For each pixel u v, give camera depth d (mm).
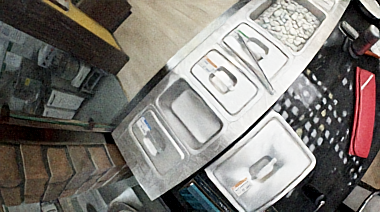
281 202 446
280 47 443
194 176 584
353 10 430
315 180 417
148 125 544
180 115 619
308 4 442
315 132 461
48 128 320
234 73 480
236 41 498
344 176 362
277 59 441
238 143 469
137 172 527
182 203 573
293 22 479
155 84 567
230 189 444
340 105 434
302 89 509
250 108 445
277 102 537
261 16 535
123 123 589
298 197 426
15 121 212
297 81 522
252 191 419
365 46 317
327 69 478
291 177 386
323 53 493
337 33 472
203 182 548
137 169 530
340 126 420
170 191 594
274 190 395
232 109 461
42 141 299
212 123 572
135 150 547
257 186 418
